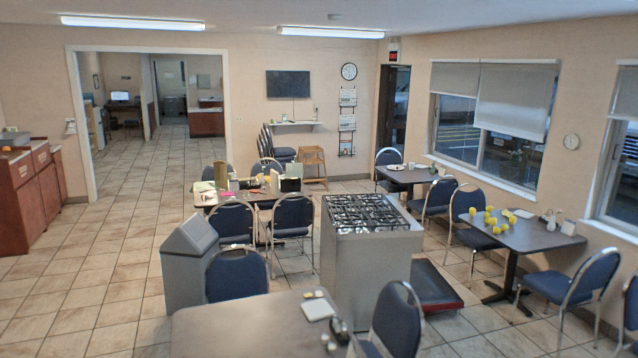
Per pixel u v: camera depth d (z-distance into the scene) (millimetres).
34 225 4342
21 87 5023
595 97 3063
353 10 2914
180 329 1991
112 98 11207
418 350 1986
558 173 3422
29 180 4328
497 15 3021
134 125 11778
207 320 2064
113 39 5211
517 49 3751
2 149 4237
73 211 5339
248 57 5849
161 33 5379
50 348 2843
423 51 5239
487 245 3628
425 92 5262
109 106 10856
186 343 1895
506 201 4021
